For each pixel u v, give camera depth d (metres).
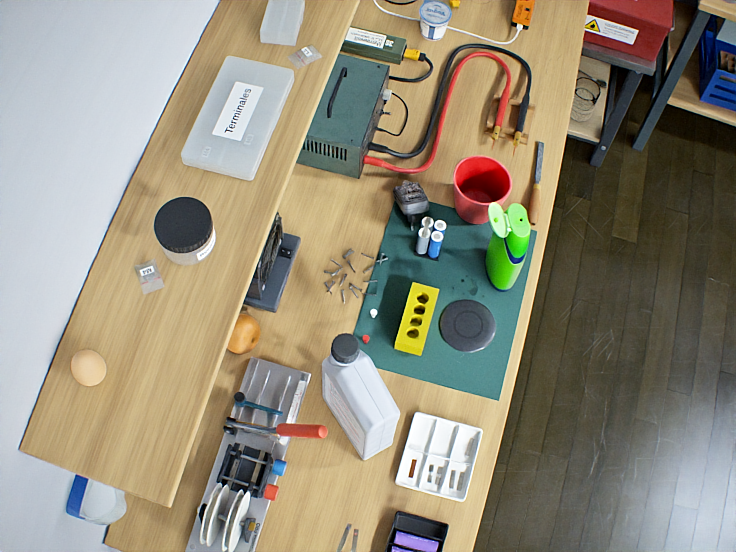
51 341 1.003
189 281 1.064
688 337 2.482
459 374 1.519
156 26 1.055
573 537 2.229
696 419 2.375
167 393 1.004
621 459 2.323
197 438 1.457
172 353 1.025
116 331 1.033
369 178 1.680
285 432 1.348
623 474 2.305
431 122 1.728
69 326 1.034
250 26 1.237
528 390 2.402
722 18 2.136
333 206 1.652
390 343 1.539
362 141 1.578
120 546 1.371
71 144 0.919
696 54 2.668
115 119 1.020
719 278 2.569
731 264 2.591
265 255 1.477
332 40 1.229
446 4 1.879
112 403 0.995
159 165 1.133
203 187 1.120
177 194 1.115
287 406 1.477
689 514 2.256
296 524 1.402
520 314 1.572
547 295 2.525
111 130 1.018
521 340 1.551
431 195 1.669
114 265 1.070
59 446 0.970
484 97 1.772
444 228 1.557
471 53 1.809
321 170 1.684
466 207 1.584
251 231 1.096
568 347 2.459
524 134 1.711
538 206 1.647
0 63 0.716
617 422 2.368
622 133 2.780
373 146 1.661
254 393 1.484
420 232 1.552
